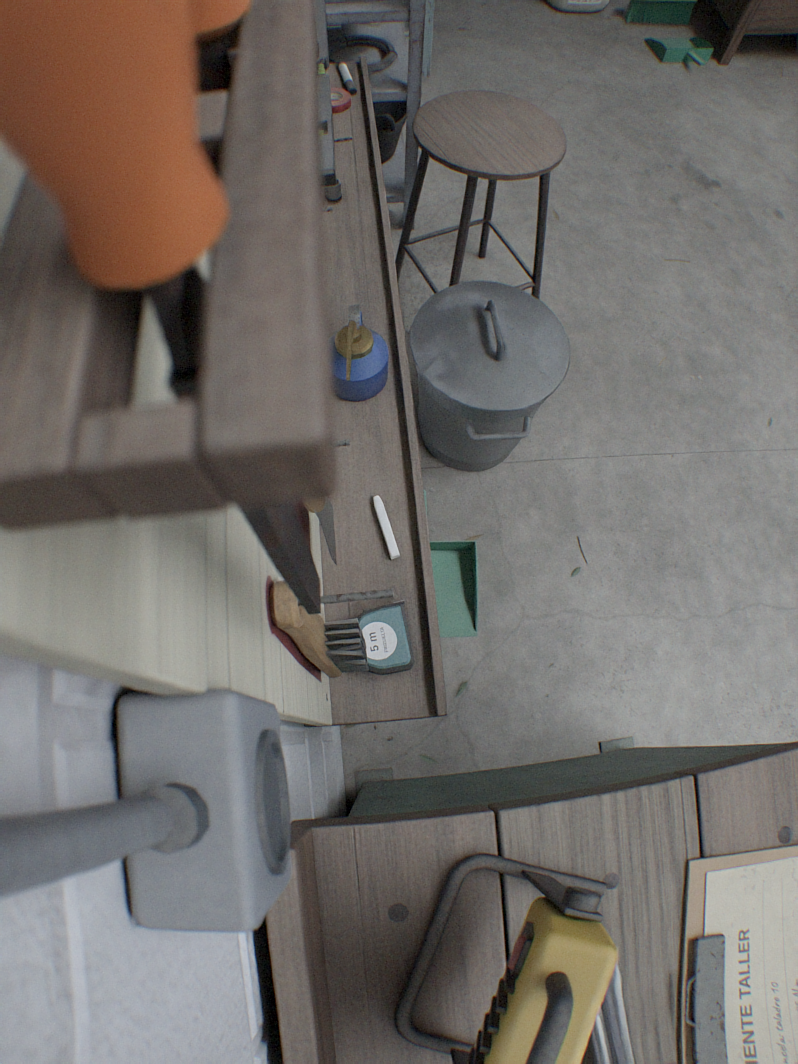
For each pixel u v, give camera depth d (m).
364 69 1.056
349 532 0.763
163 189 0.063
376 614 0.695
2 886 0.088
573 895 0.300
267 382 0.073
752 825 0.415
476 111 1.084
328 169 0.714
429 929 0.390
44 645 0.099
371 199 0.939
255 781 0.202
